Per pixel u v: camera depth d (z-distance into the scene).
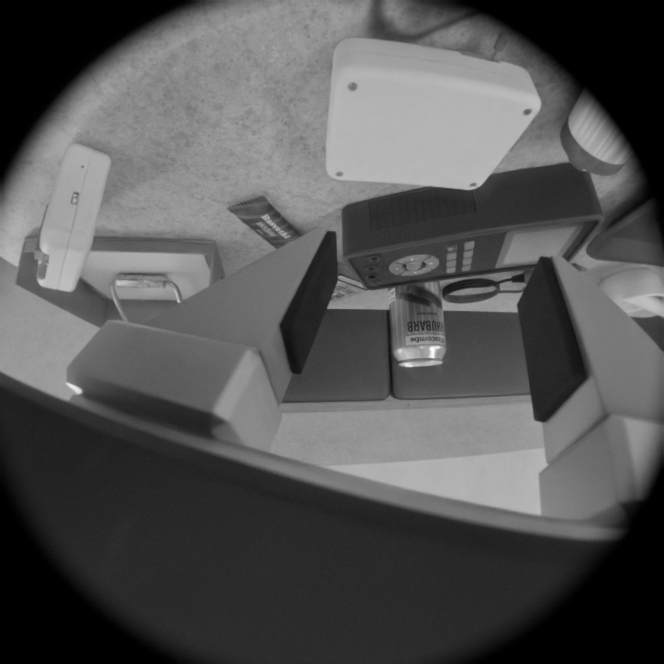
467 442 0.945
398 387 0.901
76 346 0.855
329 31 0.121
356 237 0.243
